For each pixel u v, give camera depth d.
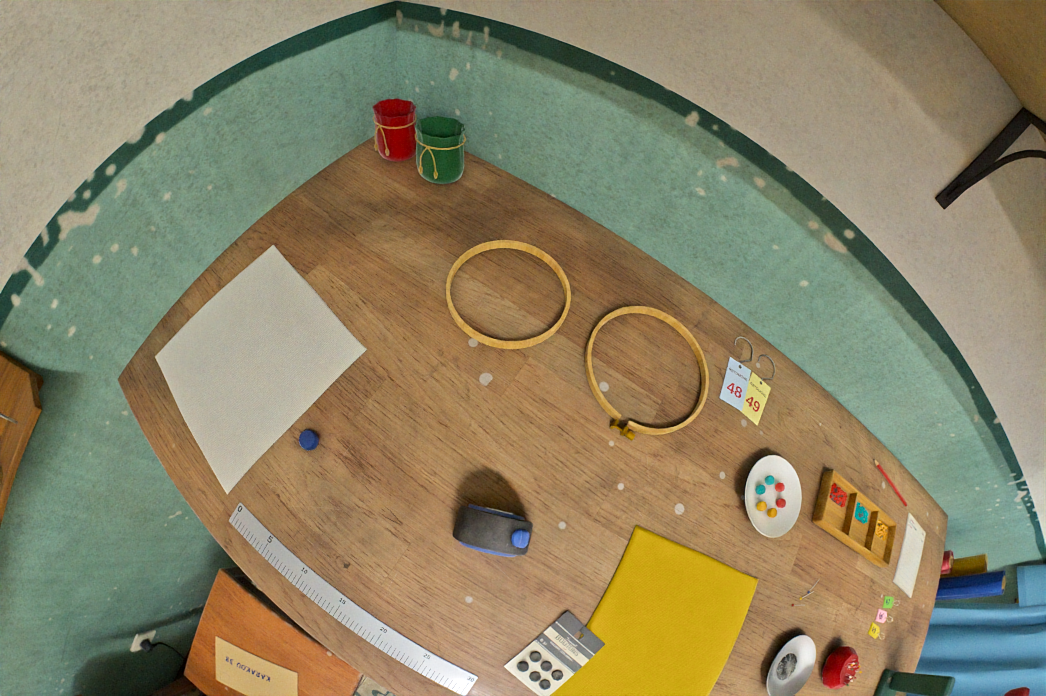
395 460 0.348
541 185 0.546
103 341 0.241
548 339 0.440
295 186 0.459
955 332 0.286
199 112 0.237
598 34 0.312
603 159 0.452
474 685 0.265
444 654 0.275
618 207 0.503
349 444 0.343
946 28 0.095
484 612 0.302
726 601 0.343
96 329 0.224
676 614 0.329
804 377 0.509
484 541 0.277
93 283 0.201
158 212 0.258
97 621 0.214
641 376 0.445
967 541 0.464
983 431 0.315
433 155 0.459
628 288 0.499
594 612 0.319
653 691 0.285
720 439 0.432
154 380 0.300
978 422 0.317
